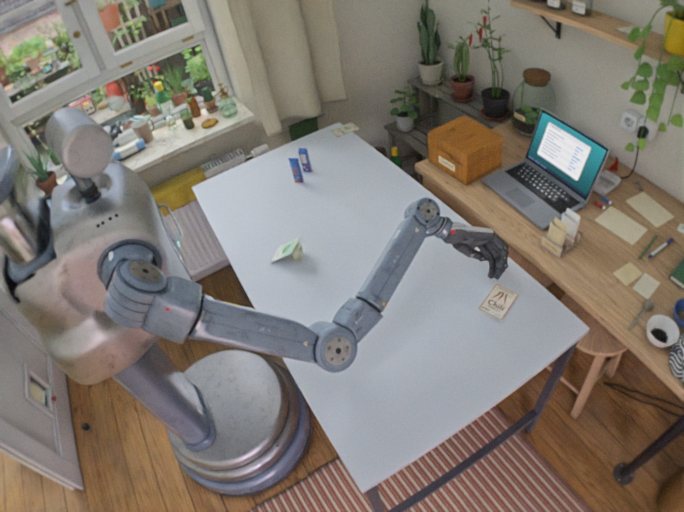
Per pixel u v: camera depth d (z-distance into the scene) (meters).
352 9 2.038
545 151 1.561
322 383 1.150
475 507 1.511
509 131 1.841
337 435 1.045
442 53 2.305
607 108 1.538
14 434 1.453
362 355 1.190
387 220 1.538
